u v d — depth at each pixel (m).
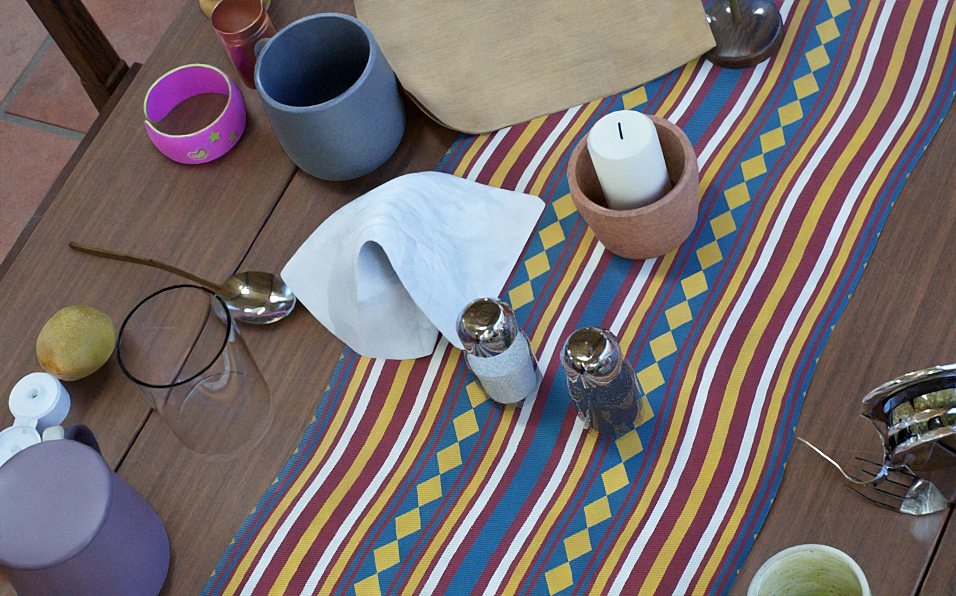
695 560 1.226
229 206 1.467
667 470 1.264
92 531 1.232
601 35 1.468
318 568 1.285
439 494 1.294
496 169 1.425
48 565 1.228
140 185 1.499
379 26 1.524
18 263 1.487
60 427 1.287
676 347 1.311
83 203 1.503
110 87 1.978
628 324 1.330
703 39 1.427
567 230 1.382
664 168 1.322
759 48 1.414
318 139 1.404
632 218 1.304
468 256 1.377
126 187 1.501
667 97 1.424
